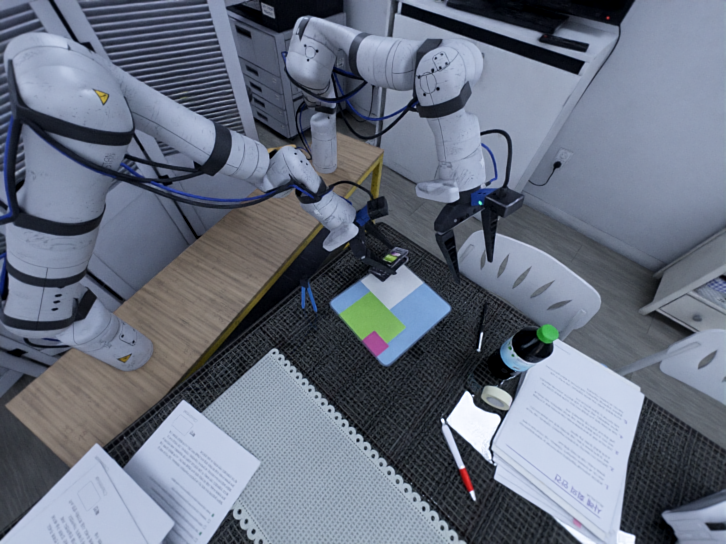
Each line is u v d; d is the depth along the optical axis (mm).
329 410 631
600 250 1847
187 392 639
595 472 570
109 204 1040
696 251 1530
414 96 481
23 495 1101
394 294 785
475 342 726
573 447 593
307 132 2438
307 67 581
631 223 1705
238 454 576
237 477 556
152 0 832
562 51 1194
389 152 2107
